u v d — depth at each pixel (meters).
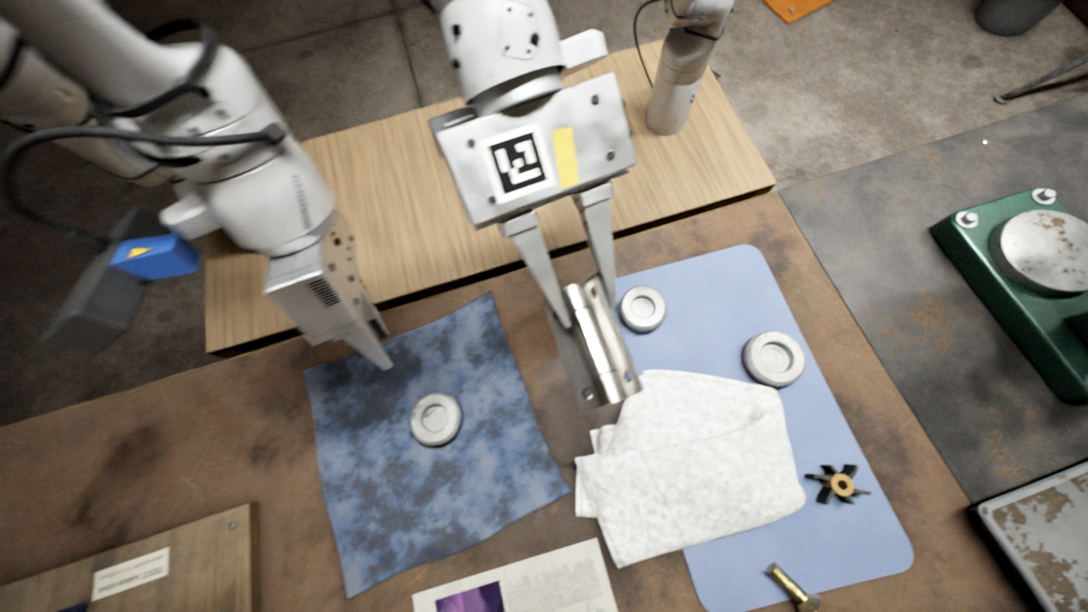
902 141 1.710
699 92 0.984
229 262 0.921
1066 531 0.491
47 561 0.561
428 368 0.607
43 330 1.702
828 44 1.902
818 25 1.942
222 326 0.871
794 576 0.492
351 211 0.943
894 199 0.644
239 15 2.245
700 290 0.615
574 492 0.540
